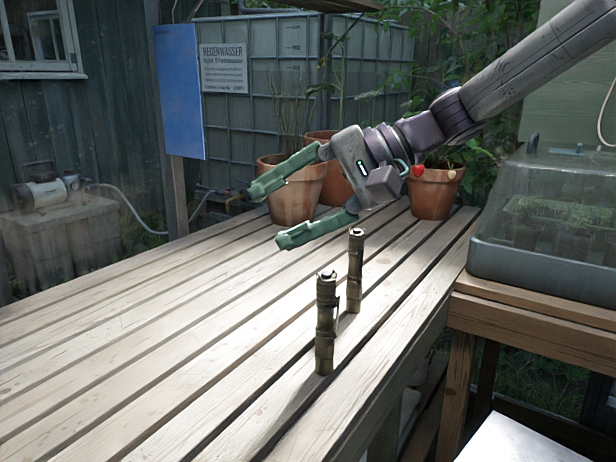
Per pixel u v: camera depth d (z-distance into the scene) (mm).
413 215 1210
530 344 779
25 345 635
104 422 499
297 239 481
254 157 2474
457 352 887
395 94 2775
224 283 823
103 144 3028
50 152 2741
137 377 572
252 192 468
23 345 635
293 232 479
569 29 342
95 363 598
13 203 2383
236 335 663
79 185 2574
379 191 391
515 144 1660
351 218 474
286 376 577
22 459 452
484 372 1399
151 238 3008
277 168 472
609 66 1050
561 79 1108
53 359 606
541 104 1147
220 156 2634
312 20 2619
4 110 2487
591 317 732
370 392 551
